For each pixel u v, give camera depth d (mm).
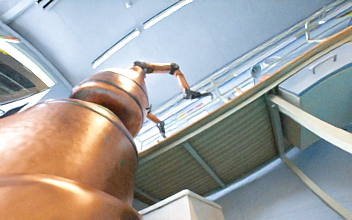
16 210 87
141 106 603
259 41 2735
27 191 96
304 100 472
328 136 338
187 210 406
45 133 190
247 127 695
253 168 891
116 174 245
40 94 1243
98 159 225
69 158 183
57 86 2238
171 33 2472
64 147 191
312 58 548
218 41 2647
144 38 2446
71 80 2564
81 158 199
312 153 803
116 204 135
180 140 648
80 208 104
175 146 681
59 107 262
